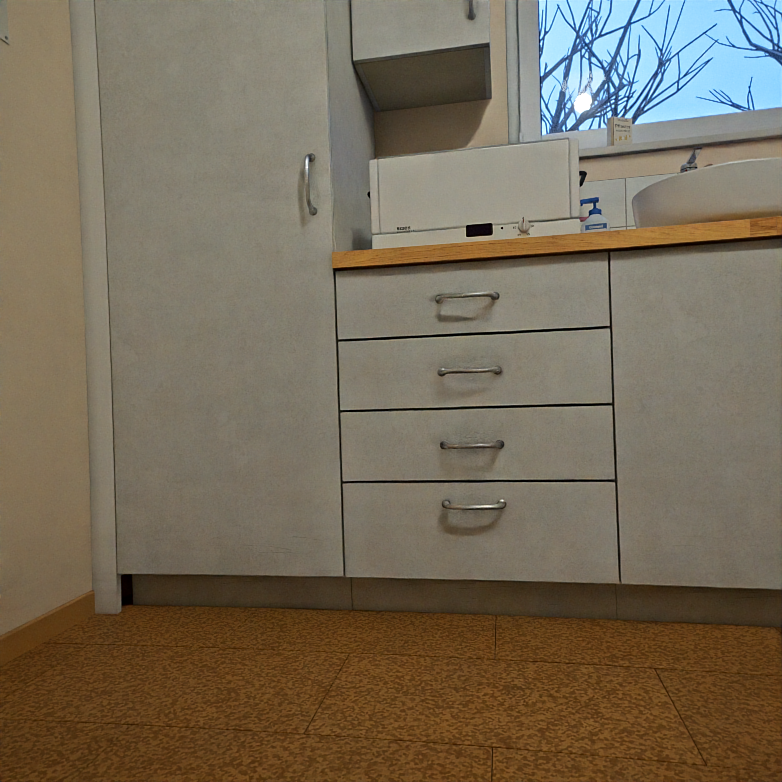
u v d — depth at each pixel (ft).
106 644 4.556
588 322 4.500
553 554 4.551
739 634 4.375
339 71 5.231
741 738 3.132
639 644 4.238
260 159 4.935
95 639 4.656
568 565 4.533
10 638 4.357
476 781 2.833
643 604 4.645
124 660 4.263
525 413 4.581
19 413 4.509
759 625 4.510
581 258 4.506
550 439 4.551
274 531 4.931
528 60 6.736
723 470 4.347
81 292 5.202
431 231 4.898
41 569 4.677
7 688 3.942
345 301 4.819
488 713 3.402
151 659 4.258
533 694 3.595
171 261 5.075
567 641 4.311
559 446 4.540
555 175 4.725
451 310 4.674
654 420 4.424
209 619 4.959
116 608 5.180
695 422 4.377
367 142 6.268
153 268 5.103
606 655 4.079
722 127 6.401
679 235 4.327
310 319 4.870
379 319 4.772
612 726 3.250
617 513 4.507
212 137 5.006
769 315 4.292
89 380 5.216
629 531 4.458
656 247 4.446
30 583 4.570
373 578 5.007
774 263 4.286
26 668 4.217
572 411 4.522
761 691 3.588
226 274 4.992
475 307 4.642
